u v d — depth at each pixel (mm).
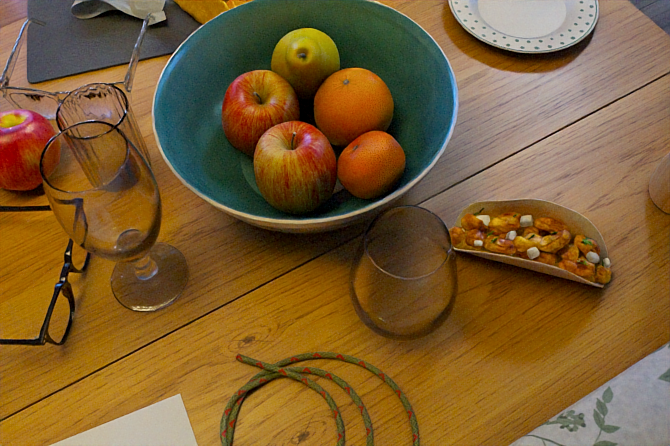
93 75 774
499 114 721
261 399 578
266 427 566
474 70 753
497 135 707
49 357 604
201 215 673
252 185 674
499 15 787
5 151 639
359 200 652
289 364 593
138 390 586
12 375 597
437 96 643
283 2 690
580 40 748
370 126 642
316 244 651
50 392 588
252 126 635
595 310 605
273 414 571
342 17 696
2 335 616
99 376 593
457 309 612
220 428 559
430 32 785
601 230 646
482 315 608
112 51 787
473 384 577
